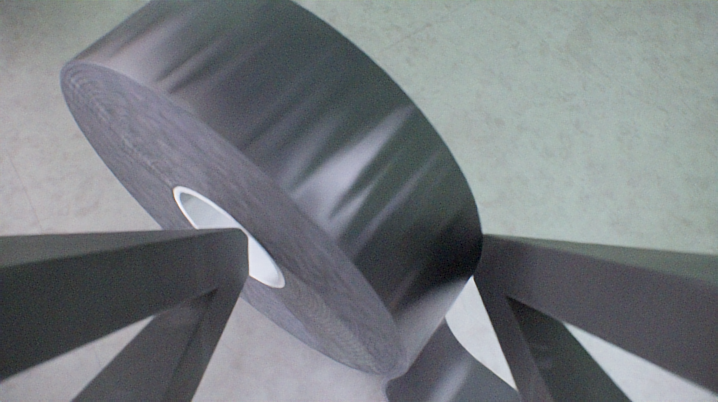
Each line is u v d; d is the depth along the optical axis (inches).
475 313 6.36
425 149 3.59
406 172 3.50
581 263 2.91
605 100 7.87
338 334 4.64
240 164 3.23
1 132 6.46
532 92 7.76
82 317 2.35
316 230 3.25
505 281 4.00
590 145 7.53
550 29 8.28
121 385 3.26
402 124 3.51
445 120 7.37
